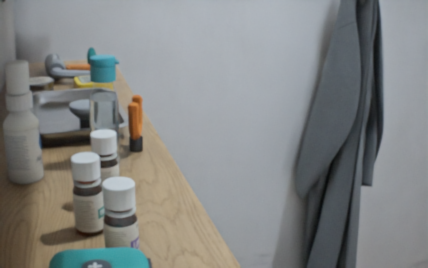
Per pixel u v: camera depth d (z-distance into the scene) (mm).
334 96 1340
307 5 1390
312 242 1624
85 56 1264
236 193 1523
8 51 1024
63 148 601
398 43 1518
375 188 1679
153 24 1288
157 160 574
